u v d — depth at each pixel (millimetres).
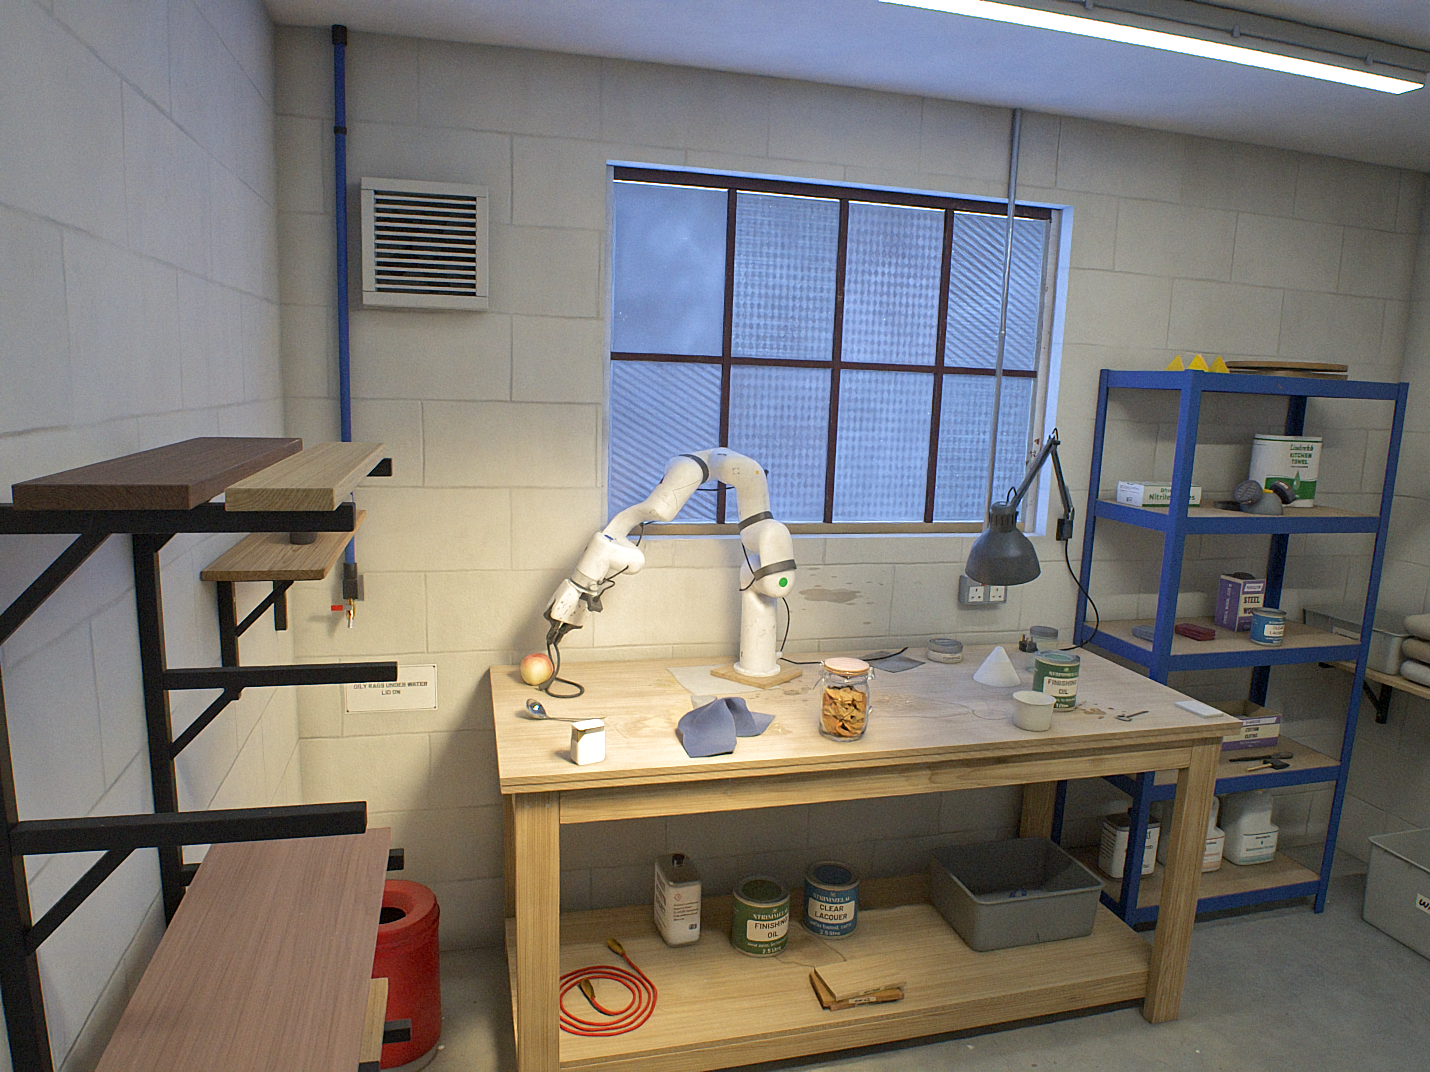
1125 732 2229
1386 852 2894
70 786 1036
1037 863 2892
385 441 2418
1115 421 2959
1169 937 2426
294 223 2273
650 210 2579
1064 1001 2422
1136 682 2613
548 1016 2009
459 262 2323
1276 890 2960
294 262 2289
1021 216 2844
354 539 2417
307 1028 1006
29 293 946
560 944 2523
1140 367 2948
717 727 2112
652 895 2840
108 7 1145
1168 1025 2465
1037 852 2887
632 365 2642
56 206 1008
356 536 2441
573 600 2363
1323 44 1956
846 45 2236
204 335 1615
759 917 2475
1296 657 2805
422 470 2454
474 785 2639
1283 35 1927
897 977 2356
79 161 1069
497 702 2283
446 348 2416
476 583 2542
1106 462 2977
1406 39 1979
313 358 2339
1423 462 3153
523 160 2382
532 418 2502
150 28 1306
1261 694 3285
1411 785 3200
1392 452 2761
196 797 1531
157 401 1362
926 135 2638
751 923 2483
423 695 2556
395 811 2595
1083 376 2901
